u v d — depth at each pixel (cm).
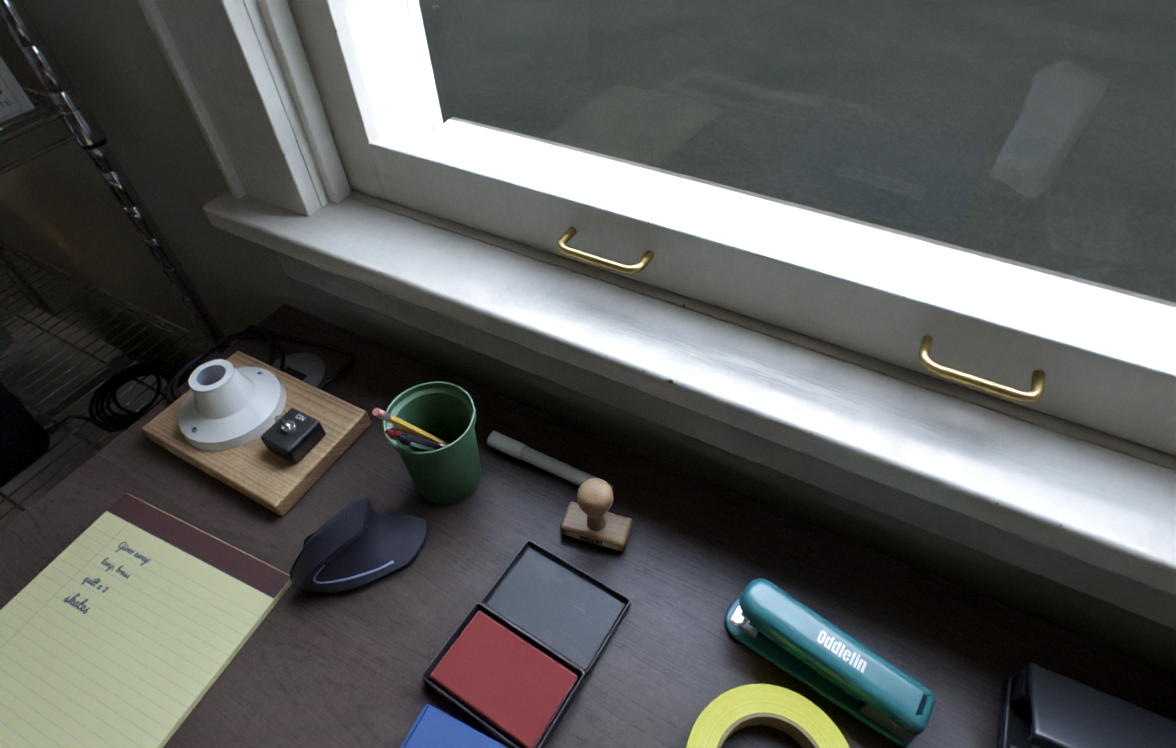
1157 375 43.5
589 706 50.2
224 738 49.0
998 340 47.5
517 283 61.8
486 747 44.4
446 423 64.0
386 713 50.1
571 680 50.2
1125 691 49.9
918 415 50.0
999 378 49.5
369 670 52.3
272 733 49.2
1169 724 44.0
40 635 54.0
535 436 68.2
